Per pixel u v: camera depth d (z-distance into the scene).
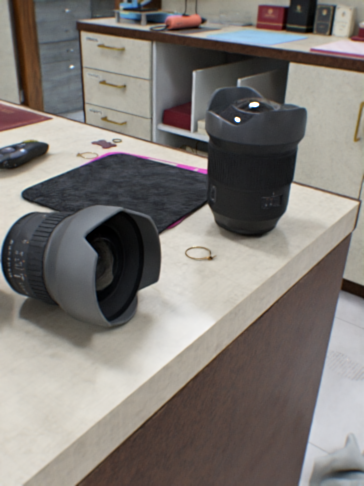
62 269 0.344
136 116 2.377
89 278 0.334
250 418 0.539
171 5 2.748
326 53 1.769
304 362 0.639
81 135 0.800
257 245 0.508
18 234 0.380
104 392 0.329
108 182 0.623
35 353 0.359
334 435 1.462
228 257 0.485
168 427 0.389
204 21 2.278
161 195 0.596
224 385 0.452
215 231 0.531
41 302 0.412
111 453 0.337
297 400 0.670
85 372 0.345
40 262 0.362
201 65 2.490
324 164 1.897
